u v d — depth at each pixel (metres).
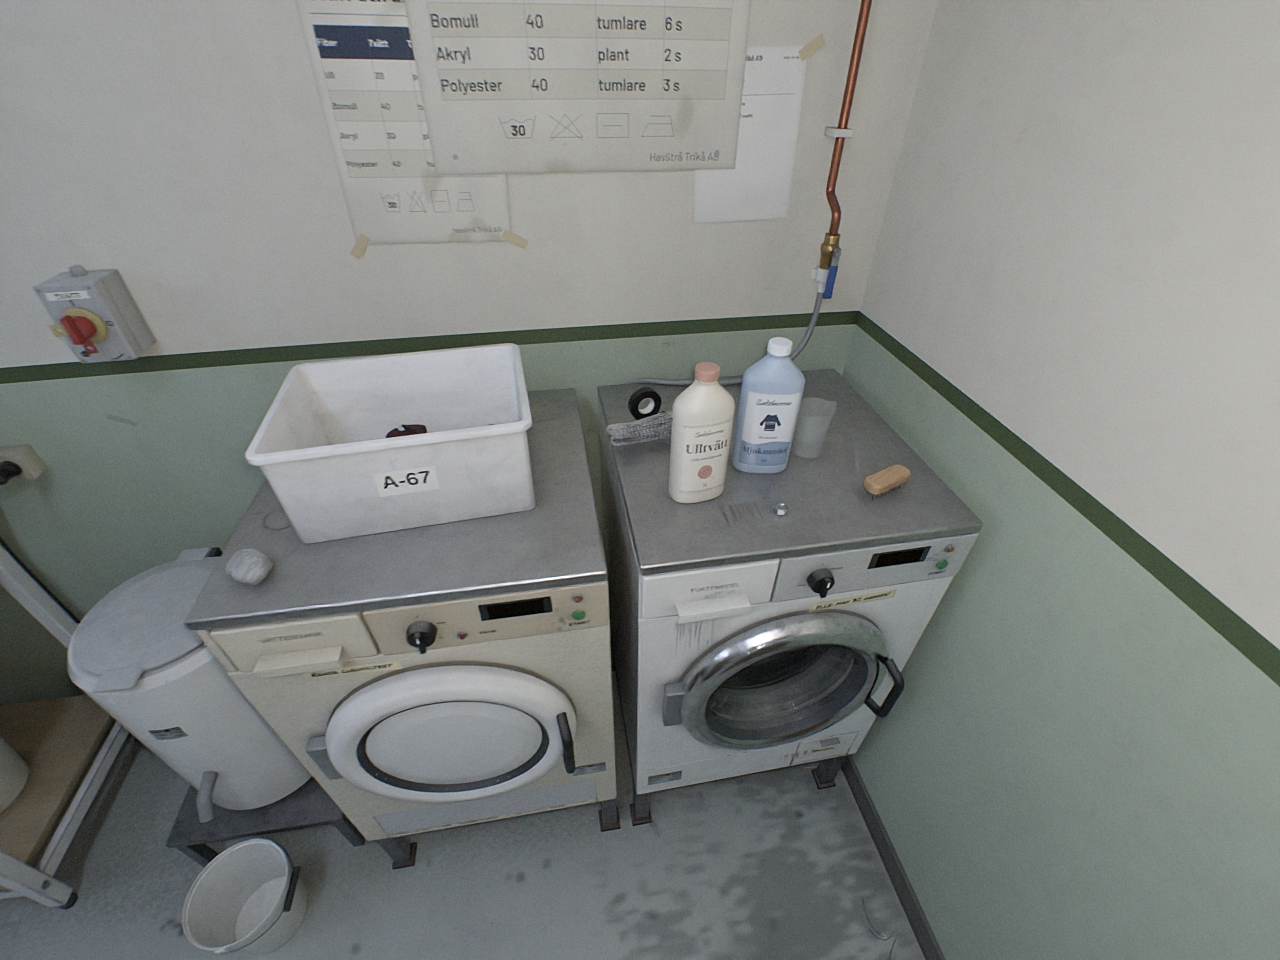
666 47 0.948
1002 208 0.892
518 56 0.920
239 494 1.353
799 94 1.030
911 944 1.320
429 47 0.891
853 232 1.219
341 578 0.814
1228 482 0.618
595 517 0.927
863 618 1.062
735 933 1.339
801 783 1.624
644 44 0.940
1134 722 0.755
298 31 0.852
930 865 1.266
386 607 0.797
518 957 1.297
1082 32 0.724
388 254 1.080
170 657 1.013
